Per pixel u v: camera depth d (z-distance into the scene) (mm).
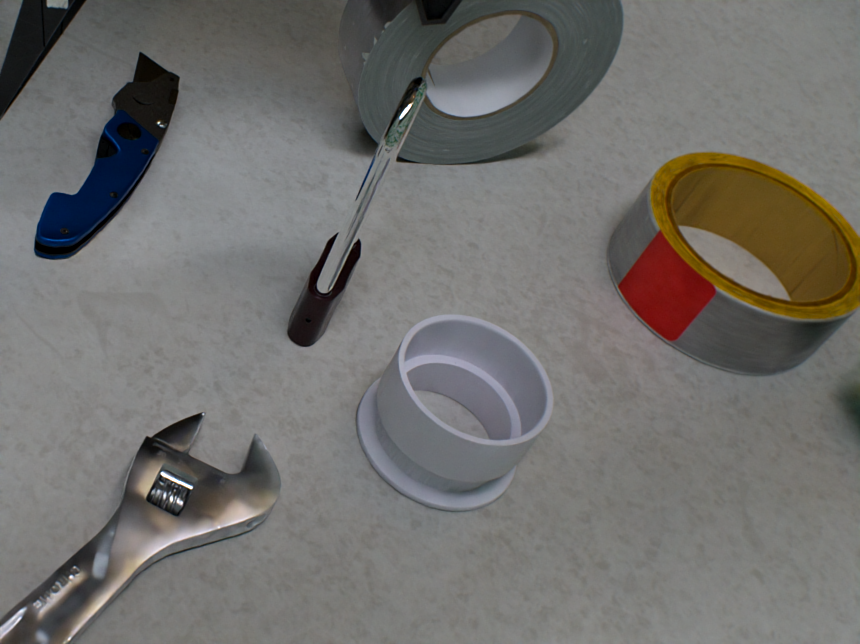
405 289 601
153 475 486
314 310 544
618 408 582
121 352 538
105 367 531
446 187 657
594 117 725
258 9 721
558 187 677
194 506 481
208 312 564
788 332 589
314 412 541
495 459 499
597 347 605
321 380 553
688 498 557
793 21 839
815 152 749
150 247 582
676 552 536
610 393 587
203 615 467
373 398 548
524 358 528
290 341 564
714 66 785
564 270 635
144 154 603
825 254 637
